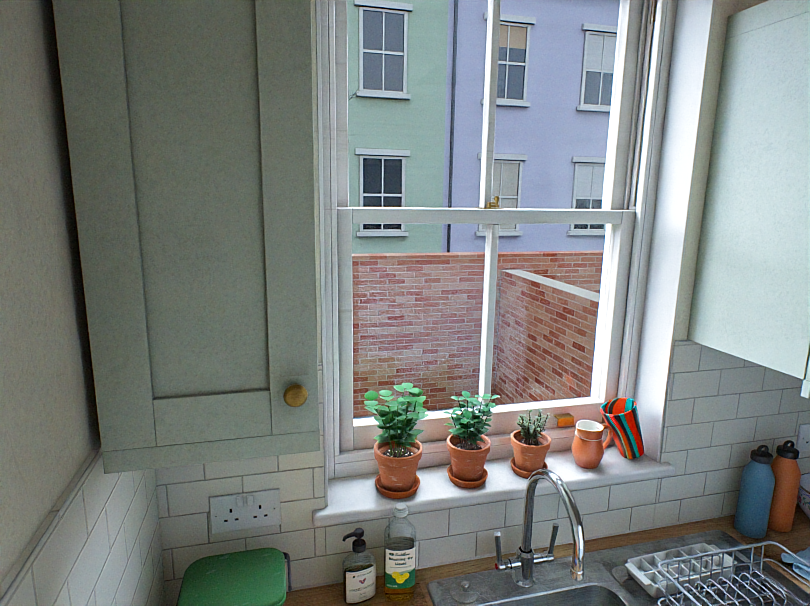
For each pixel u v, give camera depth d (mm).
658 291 1374
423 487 1266
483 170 1334
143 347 704
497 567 1201
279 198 711
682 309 1330
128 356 702
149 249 689
